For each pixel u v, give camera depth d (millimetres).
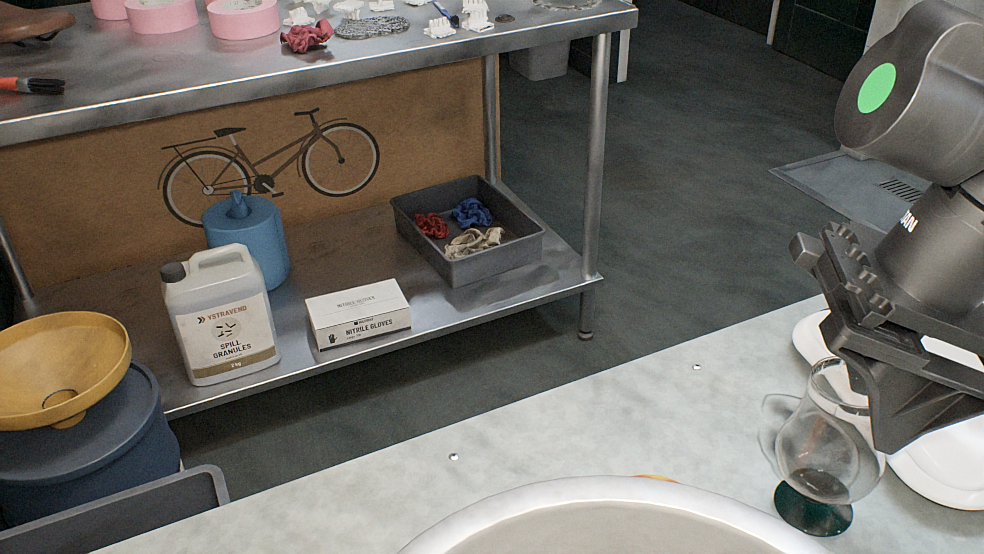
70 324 1359
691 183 2809
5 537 1154
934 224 396
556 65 3641
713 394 640
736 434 603
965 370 423
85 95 1313
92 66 1427
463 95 2319
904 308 397
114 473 1257
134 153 2002
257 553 527
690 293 2274
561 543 357
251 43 1509
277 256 1978
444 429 616
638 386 649
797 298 2241
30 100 1302
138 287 2026
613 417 621
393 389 1977
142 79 1367
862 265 425
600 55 1676
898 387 438
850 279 409
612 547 361
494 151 2371
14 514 1264
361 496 564
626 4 1652
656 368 667
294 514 553
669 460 584
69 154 1937
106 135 1952
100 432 1283
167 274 1590
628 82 3602
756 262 2394
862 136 362
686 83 3574
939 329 403
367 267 2074
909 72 345
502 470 580
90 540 1218
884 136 349
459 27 1556
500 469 581
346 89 2156
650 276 2348
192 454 1817
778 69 3685
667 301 2246
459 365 2045
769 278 2324
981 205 384
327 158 2236
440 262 1993
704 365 668
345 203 2333
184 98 1333
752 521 334
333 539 535
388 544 530
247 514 554
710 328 2142
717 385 648
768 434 603
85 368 1328
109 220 2061
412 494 564
